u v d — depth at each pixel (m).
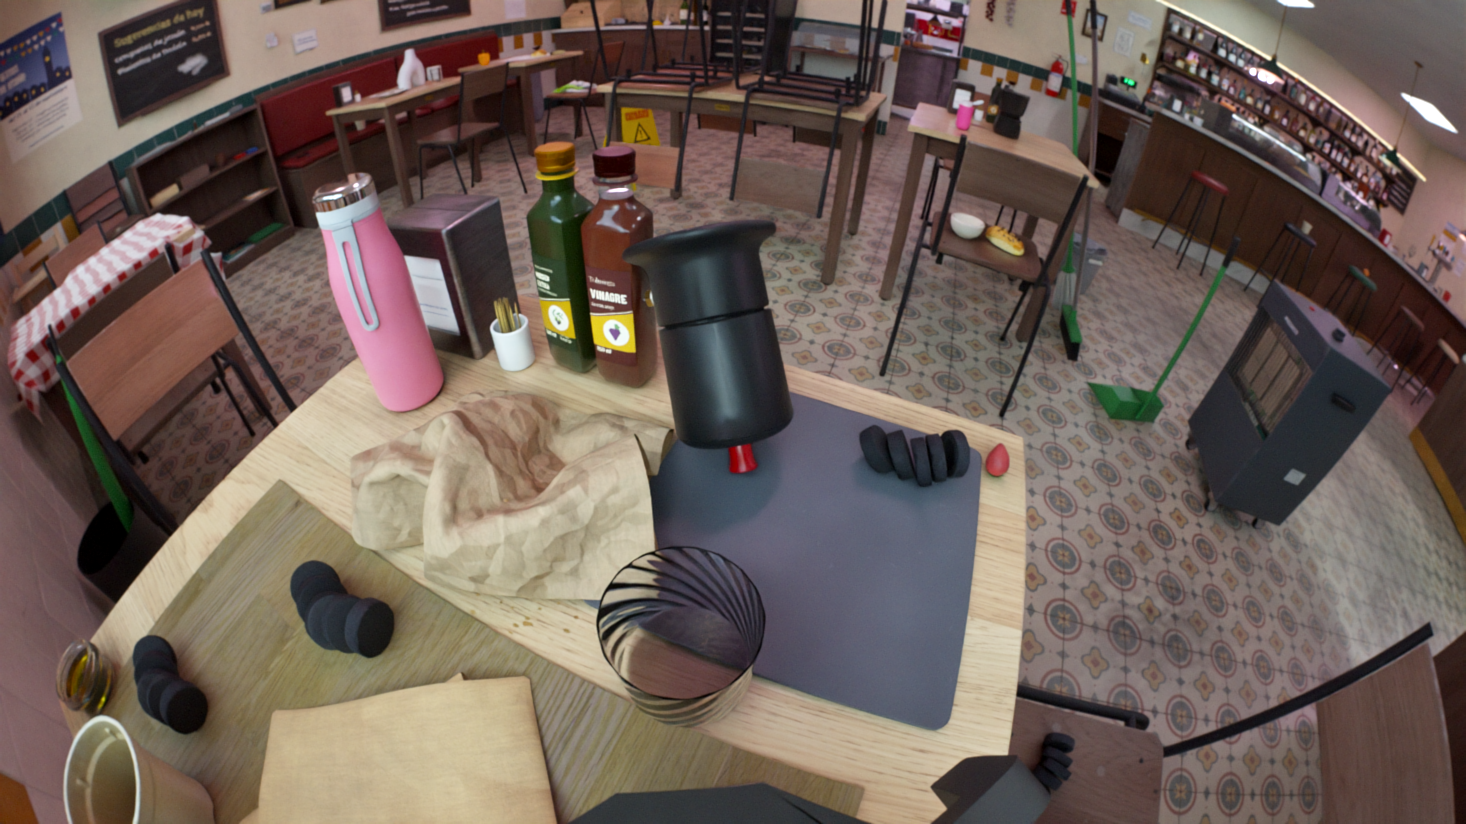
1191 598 1.063
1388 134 2.070
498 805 0.216
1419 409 2.047
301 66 2.299
